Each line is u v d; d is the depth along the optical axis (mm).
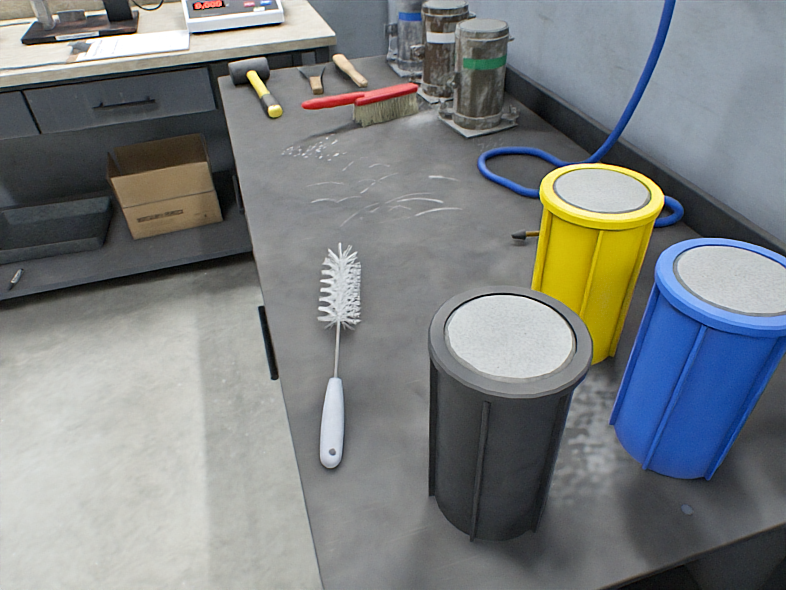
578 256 595
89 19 1846
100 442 1615
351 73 1460
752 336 436
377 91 1279
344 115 1338
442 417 464
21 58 1600
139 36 1712
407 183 1068
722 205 851
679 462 554
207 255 2019
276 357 724
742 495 552
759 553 984
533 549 519
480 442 429
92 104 1617
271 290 831
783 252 759
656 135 1008
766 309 444
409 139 1220
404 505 557
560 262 614
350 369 702
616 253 586
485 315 451
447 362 413
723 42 835
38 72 1505
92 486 1504
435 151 1169
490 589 493
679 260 497
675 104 950
